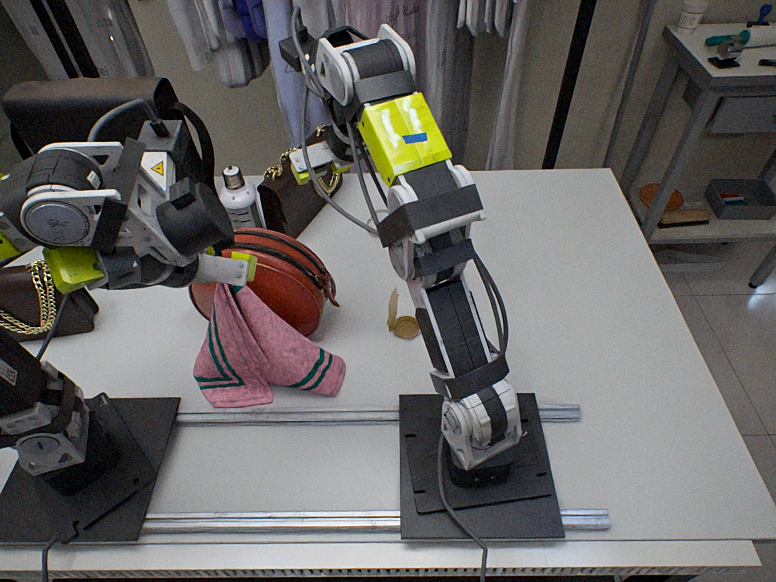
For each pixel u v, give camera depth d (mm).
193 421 757
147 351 864
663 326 872
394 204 505
